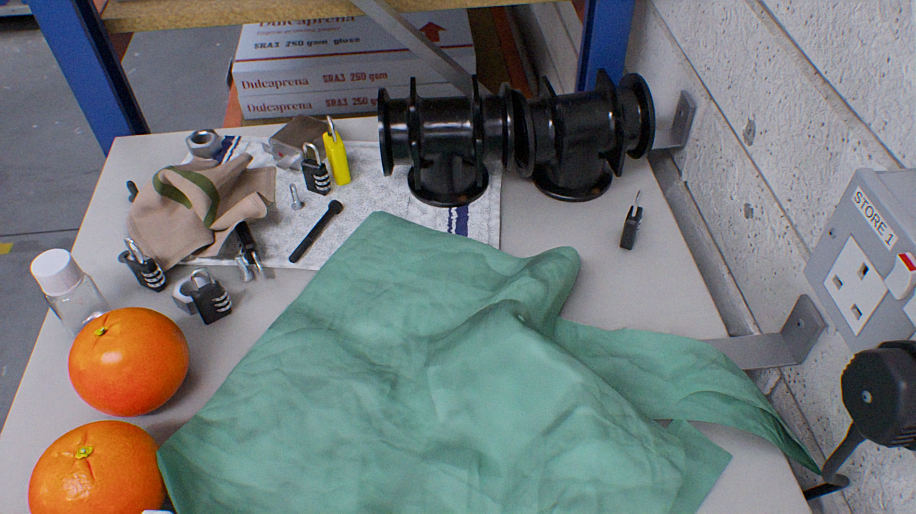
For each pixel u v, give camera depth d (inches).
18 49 104.30
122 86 31.02
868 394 13.28
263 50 51.03
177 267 23.83
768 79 21.11
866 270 14.91
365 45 51.25
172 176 23.74
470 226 24.71
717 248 26.02
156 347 18.48
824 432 19.87
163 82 97.30
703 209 26.78
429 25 53.11
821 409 19.92
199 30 107.21
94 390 17.98
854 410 13.83
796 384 21.15
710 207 26.13
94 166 84.70
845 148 17.69
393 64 49.90
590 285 22.92
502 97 23.64
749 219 23.17
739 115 23.15
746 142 22.84
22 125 90.86
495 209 25.30
